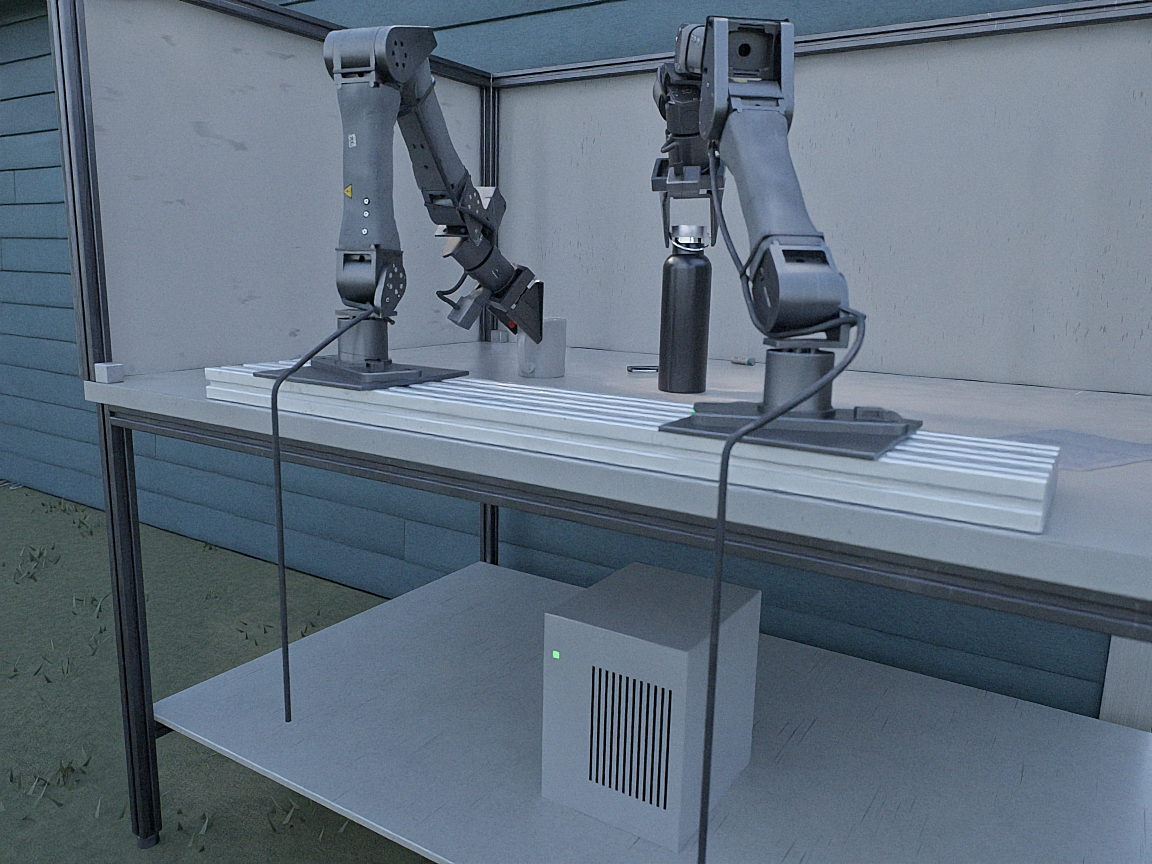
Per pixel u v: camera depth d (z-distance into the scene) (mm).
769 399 772
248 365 1168
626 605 1170
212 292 1440
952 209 1487
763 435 725
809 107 1588
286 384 1042
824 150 1583
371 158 1021
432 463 916
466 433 900
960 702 1481
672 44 1755
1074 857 1093
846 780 1247
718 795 1185
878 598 1699
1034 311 1447
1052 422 1099
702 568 1899
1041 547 611
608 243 1859
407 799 1179
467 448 886
